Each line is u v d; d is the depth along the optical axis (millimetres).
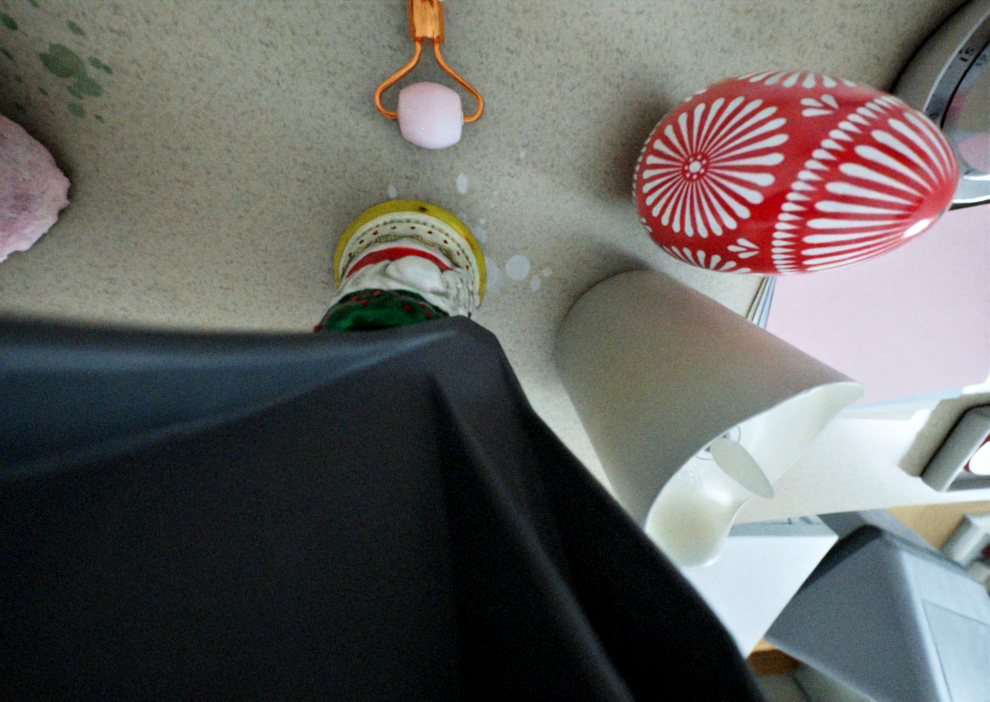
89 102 122
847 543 856
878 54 145
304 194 140
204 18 116
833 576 860
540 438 68
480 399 68
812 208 91
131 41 117
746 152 97
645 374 116
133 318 152
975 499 292
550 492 61
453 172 143
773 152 93
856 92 91
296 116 129
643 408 109
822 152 88
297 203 141
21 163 114
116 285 146
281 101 127
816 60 143
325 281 155
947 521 2022
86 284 145
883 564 806
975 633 827
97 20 114
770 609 475
